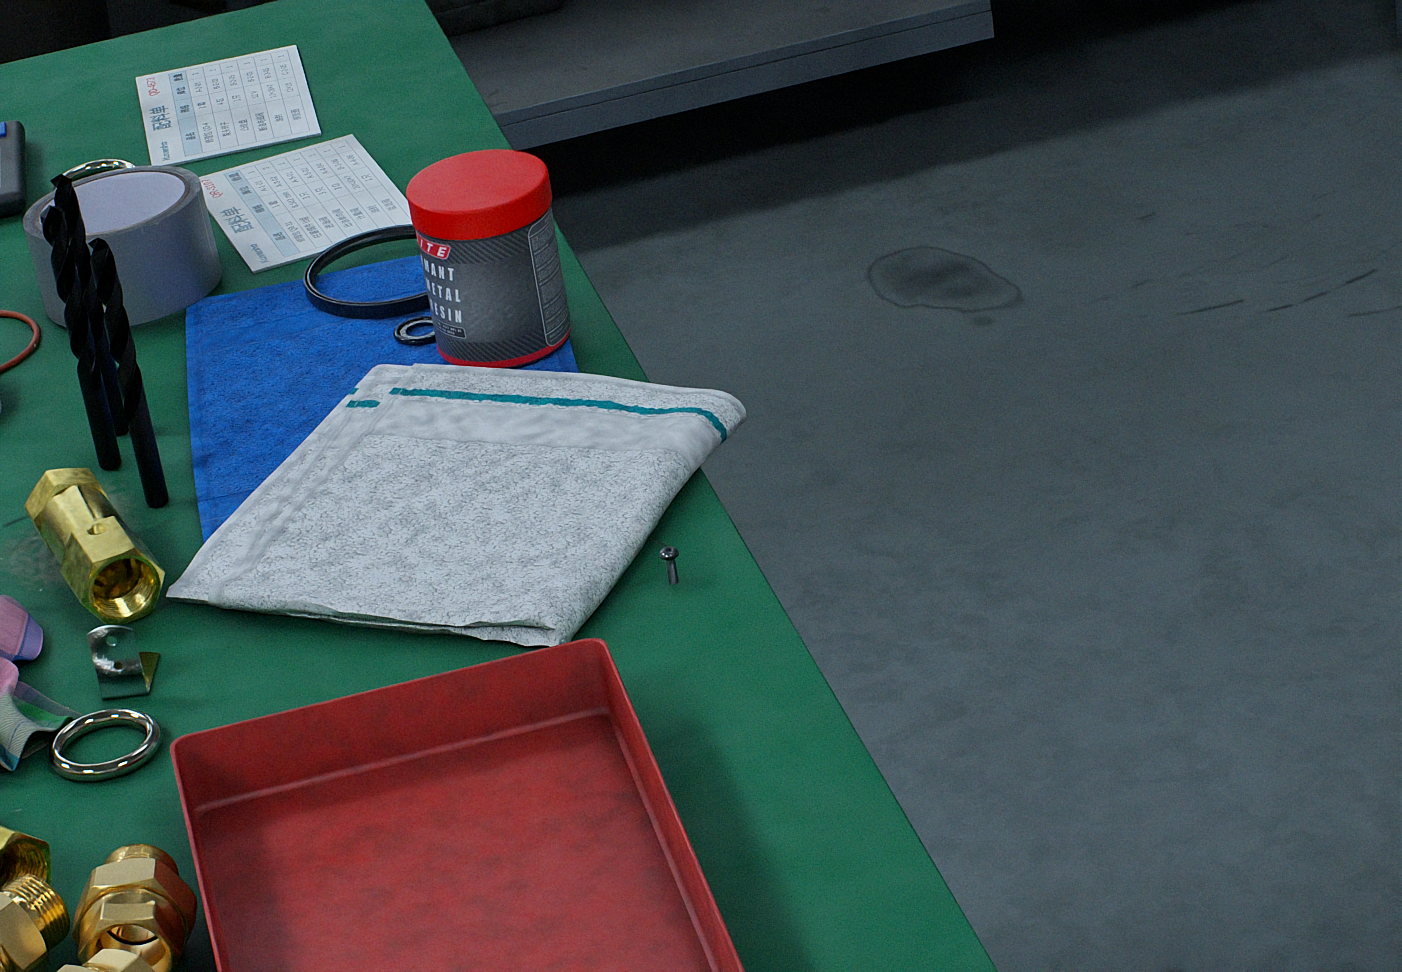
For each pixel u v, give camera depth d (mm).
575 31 4148
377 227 2284
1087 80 4341
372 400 2068
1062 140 4215
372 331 2161
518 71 4076
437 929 1665
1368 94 4211
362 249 2266
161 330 2209
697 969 1615
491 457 1988
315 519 1957
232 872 1723
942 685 3312
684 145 4336
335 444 2030
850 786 1720
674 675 1819
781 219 4139
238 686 1863
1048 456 3625
